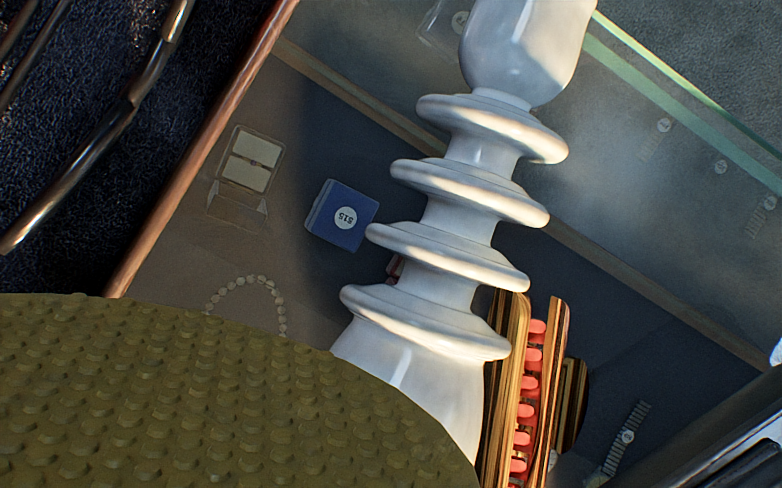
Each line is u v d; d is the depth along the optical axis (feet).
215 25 0.860
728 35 4.476
